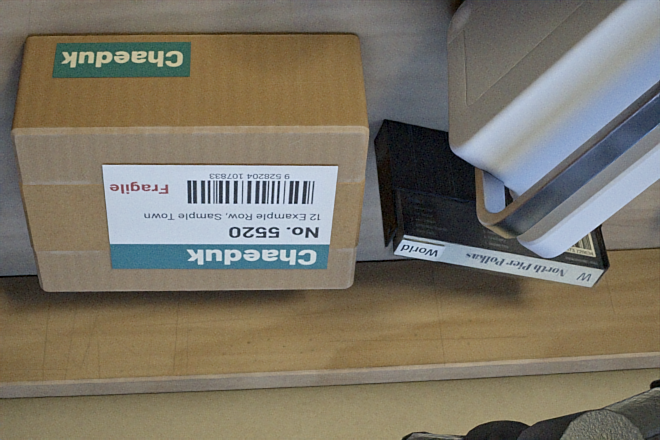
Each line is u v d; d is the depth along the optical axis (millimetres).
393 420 642
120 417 643
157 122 519
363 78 546
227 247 574
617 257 687
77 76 534
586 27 443
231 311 664
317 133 523
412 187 580
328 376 643
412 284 675
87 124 516
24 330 656
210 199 548
